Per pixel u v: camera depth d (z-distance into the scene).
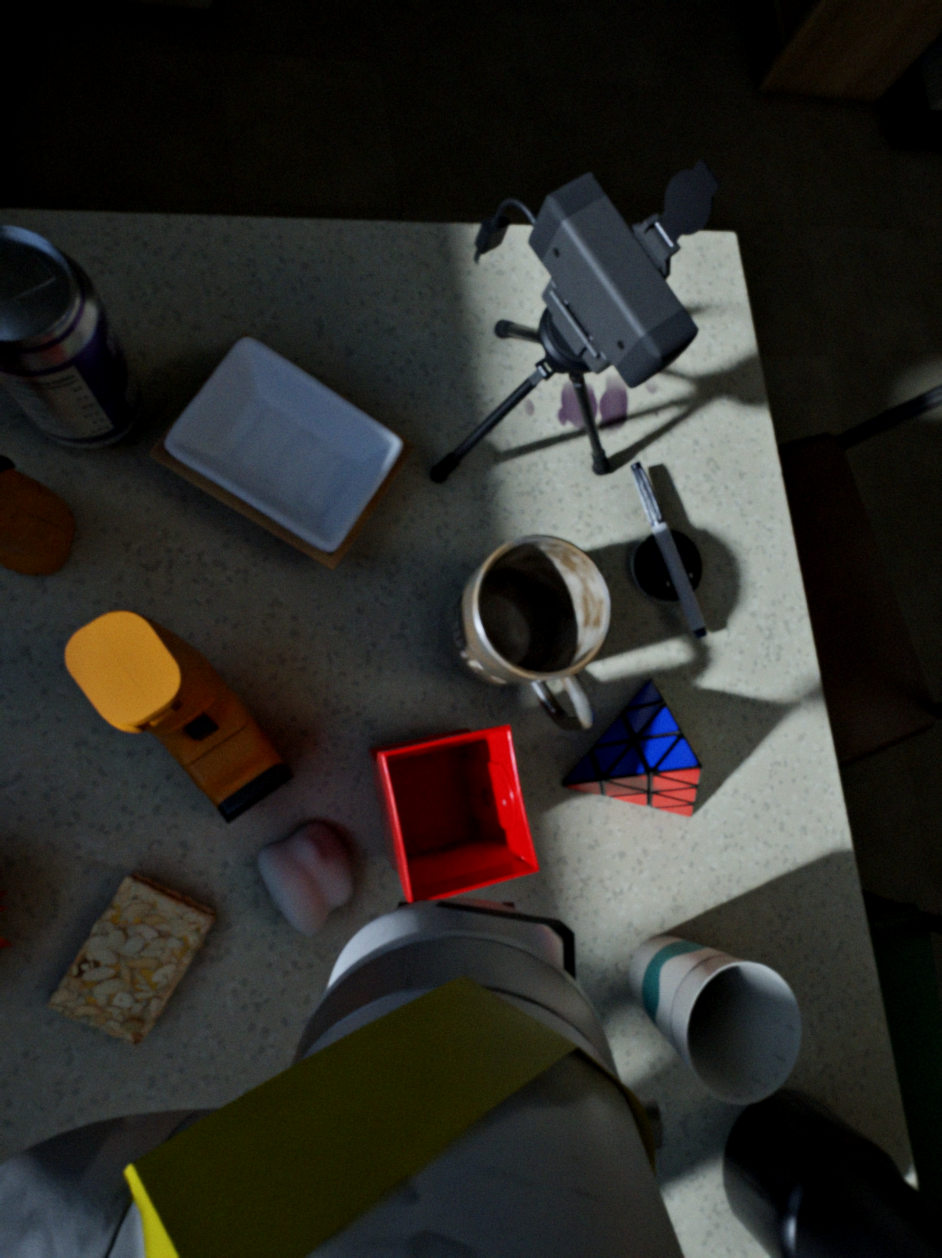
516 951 0.157
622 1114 0.123
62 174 1.152
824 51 1.464
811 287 1.513
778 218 1.513
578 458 0.498
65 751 0.396
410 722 0.446
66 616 0.404
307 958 0.415
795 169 1.541
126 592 0.414
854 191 1.576
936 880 1.410
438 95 1.343
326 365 0.461
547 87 1.406
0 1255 0.087
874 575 0.871
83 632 0.266
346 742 0.435
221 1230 0.086
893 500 1.499
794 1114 0.449
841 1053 0.494
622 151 1.433
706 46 1.520
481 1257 0.082
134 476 0.423
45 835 0.389
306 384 0.407
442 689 0.454
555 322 0.363
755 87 1.541
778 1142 0.434
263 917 0.411
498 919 0.196
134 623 0.271
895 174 1.613
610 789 0.456
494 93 1.374
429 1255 0.083
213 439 0.409
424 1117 0.102
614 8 1.471
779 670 0.519
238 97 1.243
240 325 0.450
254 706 0.424
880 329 1.547
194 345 0.441
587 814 0.468
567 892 0.459
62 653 0.402
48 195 1.142
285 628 0.434
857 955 0.506
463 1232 0.085
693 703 0.498
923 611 1.483
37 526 0.353
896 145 1.615
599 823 0.470
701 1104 0.464
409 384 0.473
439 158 1.327
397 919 0.199
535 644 0.467
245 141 1.236
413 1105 0.105
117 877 0.395
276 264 0.461
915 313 1.578
